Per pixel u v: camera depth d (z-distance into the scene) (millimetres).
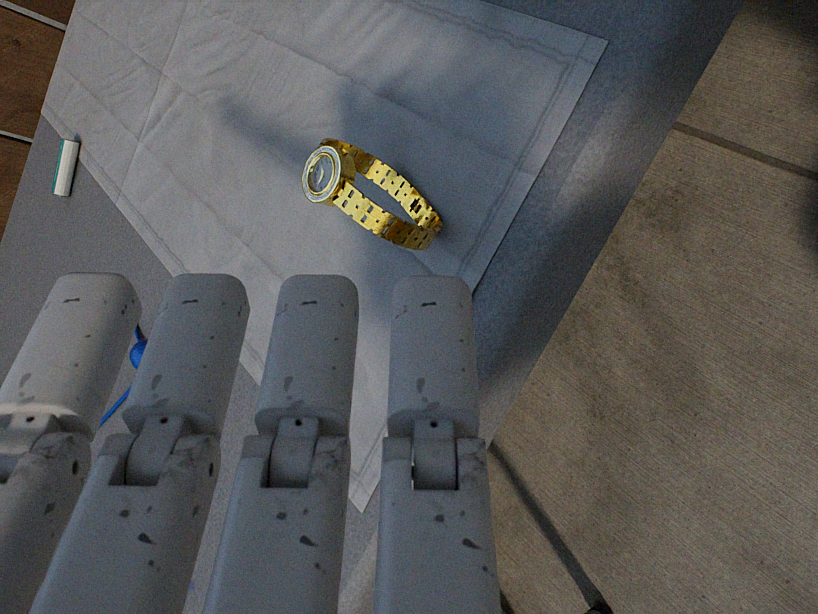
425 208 295
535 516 1061
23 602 84
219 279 114
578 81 253
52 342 105
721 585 867
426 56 309
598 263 1041
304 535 82
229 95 425
